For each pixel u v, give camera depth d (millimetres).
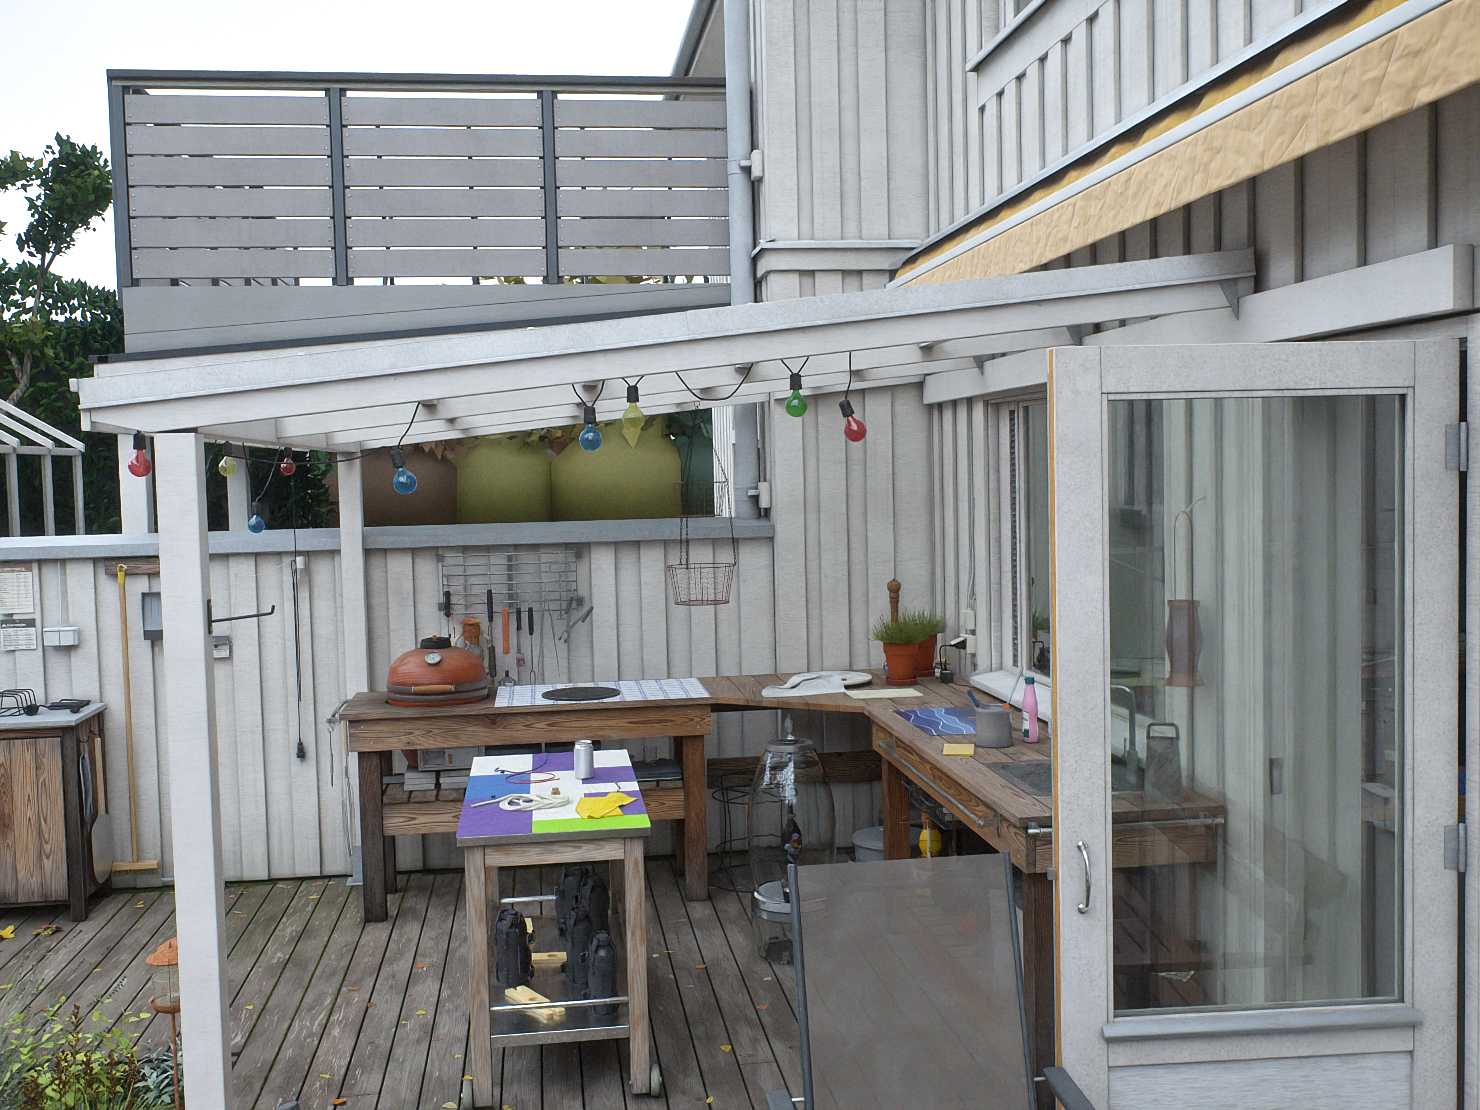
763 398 6949
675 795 6269
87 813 6215
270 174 6895
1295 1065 3030
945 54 6547
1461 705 6607
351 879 6749
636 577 6928
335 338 6951
